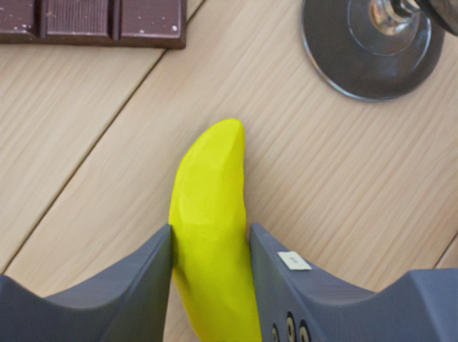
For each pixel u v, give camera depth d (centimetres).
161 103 16.3
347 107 17.2
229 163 14.4
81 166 16.2
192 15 16.5
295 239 17.1
